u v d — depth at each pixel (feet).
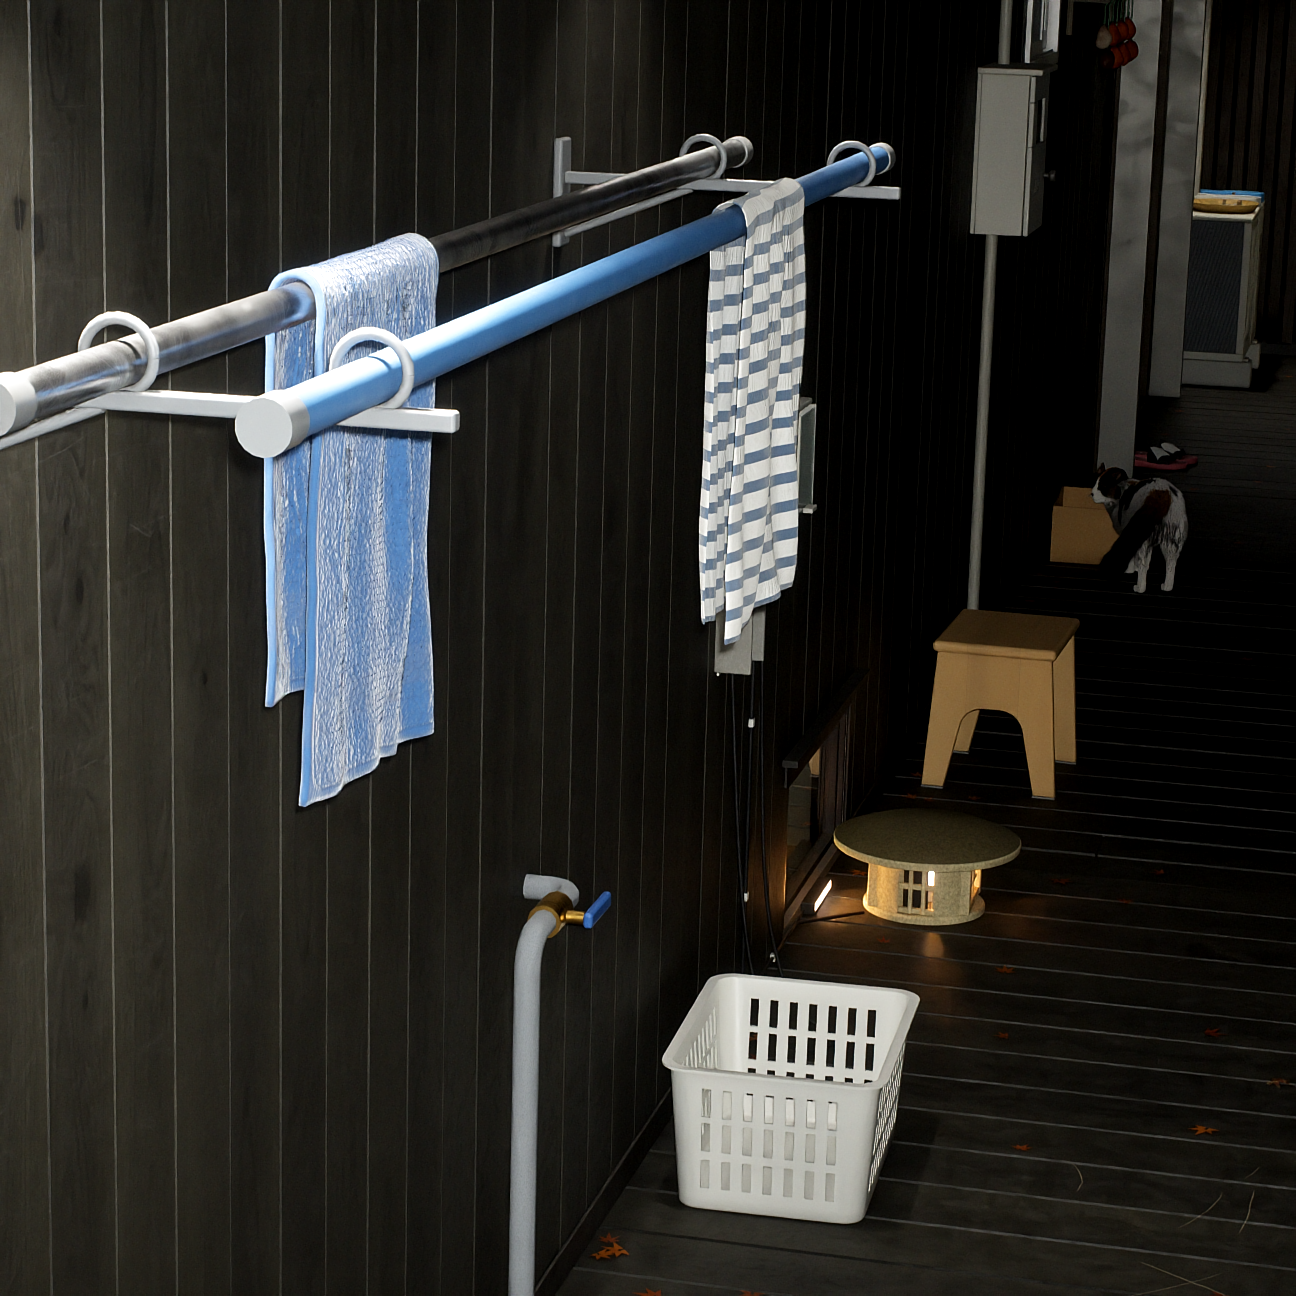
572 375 13.206
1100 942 19.058
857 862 20.490
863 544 20.515
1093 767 22.869
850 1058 17.064
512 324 7.855
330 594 8.389
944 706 22.086
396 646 8.939
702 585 10.696
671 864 15.772
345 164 10.260
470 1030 12.510
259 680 9.877
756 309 10.638
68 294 8.260
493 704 12.441
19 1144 8.396
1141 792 22.260
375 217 10.587
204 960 9.608
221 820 9.651
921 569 23.045
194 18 8.933
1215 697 24.952
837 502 19.470
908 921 19.307
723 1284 14.279
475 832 12.353
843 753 20.494
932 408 22.919
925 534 23.102
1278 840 21.216
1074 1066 17.036
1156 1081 16.853
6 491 7.993
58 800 8.460
